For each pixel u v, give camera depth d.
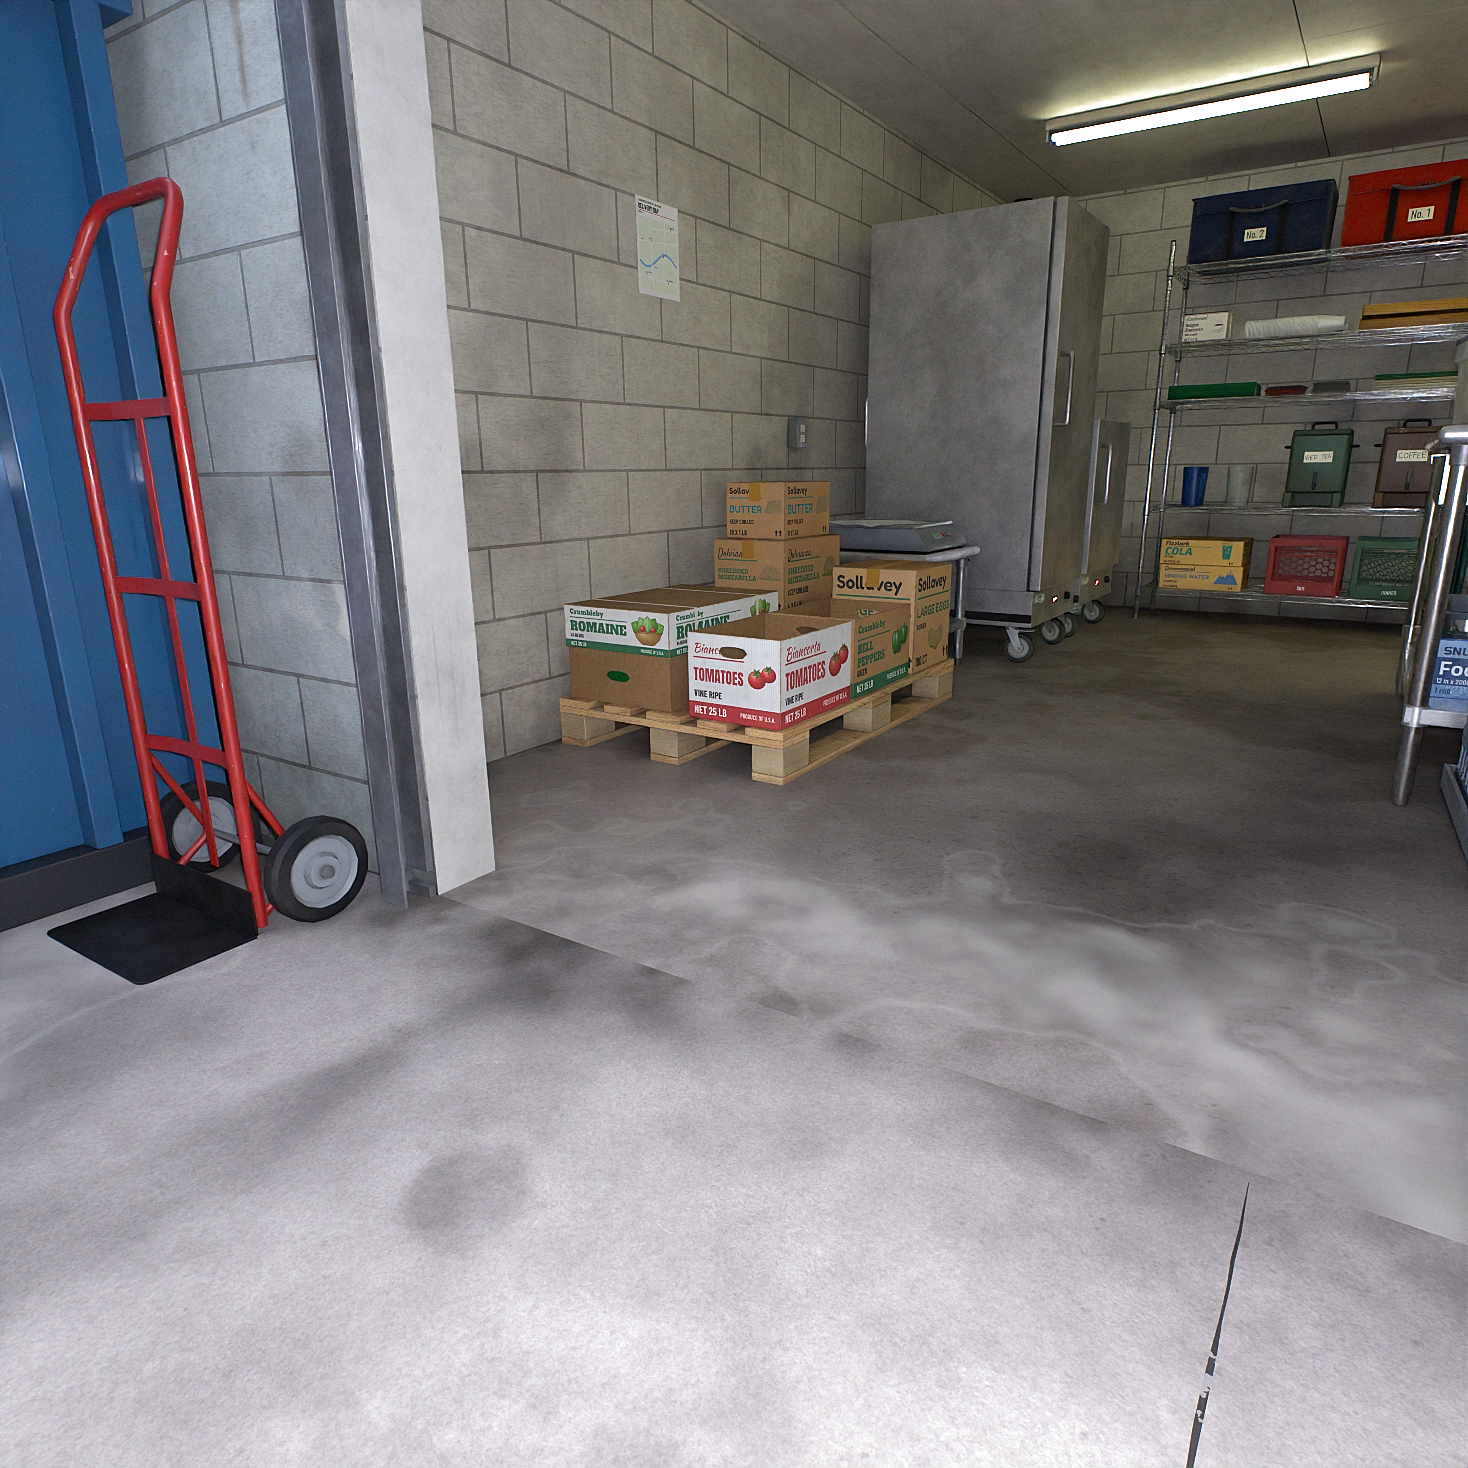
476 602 2.658
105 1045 1.423
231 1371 0.903
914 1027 1.446
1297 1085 1.302
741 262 3.455
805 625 2.883
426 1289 0.992
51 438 1.786
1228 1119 1.236
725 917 1.808
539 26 2.561
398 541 1.727
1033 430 3.816
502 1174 1.153
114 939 1.737
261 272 1.770
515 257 2.603
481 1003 1.524
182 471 1.533
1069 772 2.641
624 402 3.045
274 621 2.011
